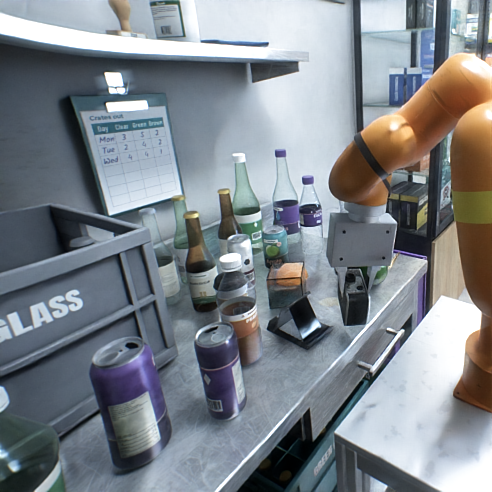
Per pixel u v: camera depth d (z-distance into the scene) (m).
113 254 0.574
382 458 0.540
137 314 0.623
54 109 0.770
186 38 0.819
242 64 1.147
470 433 0.577
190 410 0.599
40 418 0.547
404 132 0.542
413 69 1.592
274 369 0.683
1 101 0.718
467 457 0.540
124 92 0.868
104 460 0.532
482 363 0.611
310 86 1.433
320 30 1.435
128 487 0.497
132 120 0.871
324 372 0.675
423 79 1.604
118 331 0.607
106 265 0.575
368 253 0.697
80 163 0.818
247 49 0.874
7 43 0.687
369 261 0.704
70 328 0.548
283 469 1.126
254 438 0.552
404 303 1.000
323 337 0.763
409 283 0.976
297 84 1.370
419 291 1.551
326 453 1.053
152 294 0.646
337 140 1.641
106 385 0.461
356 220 0.669
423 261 1.073
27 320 0.508
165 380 0.659
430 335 0.793
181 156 1.020
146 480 0.502
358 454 0.568
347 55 1.611
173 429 0.567
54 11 0.760
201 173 1.082
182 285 0.961
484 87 0.500
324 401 0.709
